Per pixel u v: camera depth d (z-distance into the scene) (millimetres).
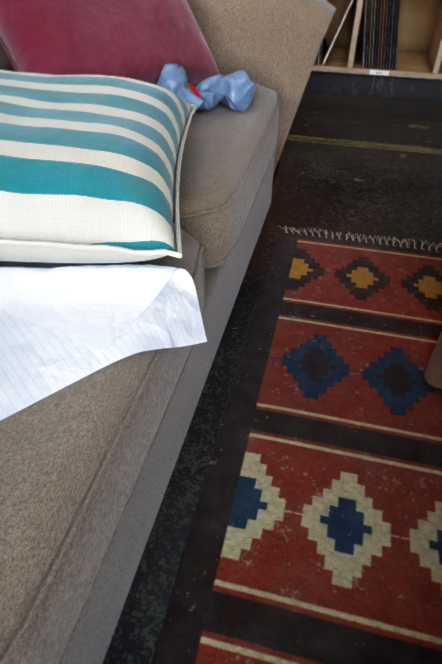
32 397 379
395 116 2042
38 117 502
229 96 871
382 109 2105
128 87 600
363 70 2134
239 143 755
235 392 935
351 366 985
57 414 369
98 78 610
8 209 428
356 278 1202
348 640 629
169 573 695
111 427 377
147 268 485
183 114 669
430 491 783
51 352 415
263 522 745
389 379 959
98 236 435
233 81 865
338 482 795
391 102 2171
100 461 362
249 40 979
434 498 774
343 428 873
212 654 618
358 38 2361
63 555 314
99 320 445
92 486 348
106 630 485
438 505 765
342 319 1090
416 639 630
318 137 1877
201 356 705
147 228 432
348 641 629
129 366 416
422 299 1142
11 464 337
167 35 863
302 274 1215
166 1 869
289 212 1452
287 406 910
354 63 2192
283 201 1502
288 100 1043
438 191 1548
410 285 1181
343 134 1898
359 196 1525
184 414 661
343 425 878
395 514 754
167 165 519
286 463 821
